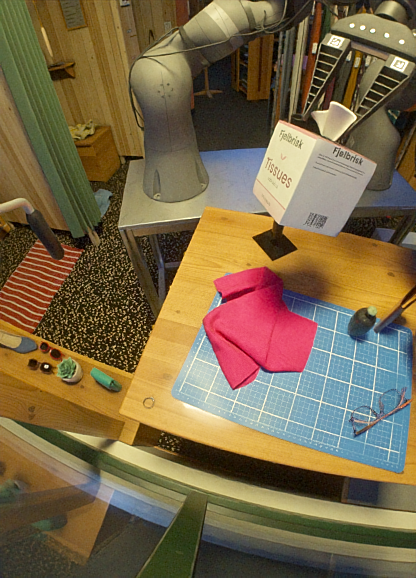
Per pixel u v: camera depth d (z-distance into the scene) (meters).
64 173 1.392
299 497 0.660
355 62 1.154
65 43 1.663
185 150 0.766
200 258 0.647
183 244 1.896
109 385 0.833
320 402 0.433
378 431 0.388
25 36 0.822
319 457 0.380
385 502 0.608
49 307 1.662
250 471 1.065
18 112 1.125
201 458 1.117
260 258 0.635
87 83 1.936
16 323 1.596
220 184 0.911
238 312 0.542
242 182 0.911
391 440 0.375
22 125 1.191
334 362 0.473
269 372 0.475
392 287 0.559
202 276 0.616
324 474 0.837
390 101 0.640
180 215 0.828
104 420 0.682
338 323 0.519
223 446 0.408
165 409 0.452
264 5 0.490
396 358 0.460
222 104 3.492
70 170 1.395
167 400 0.461
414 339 0.480
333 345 0.493
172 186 0.833
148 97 0.594
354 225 1.913
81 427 0.568
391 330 0.496
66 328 1.564
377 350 0.475
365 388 0.436
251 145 2.689
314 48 1.179
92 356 1.451
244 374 0.463
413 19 0.240
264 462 1.083
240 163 0.987
